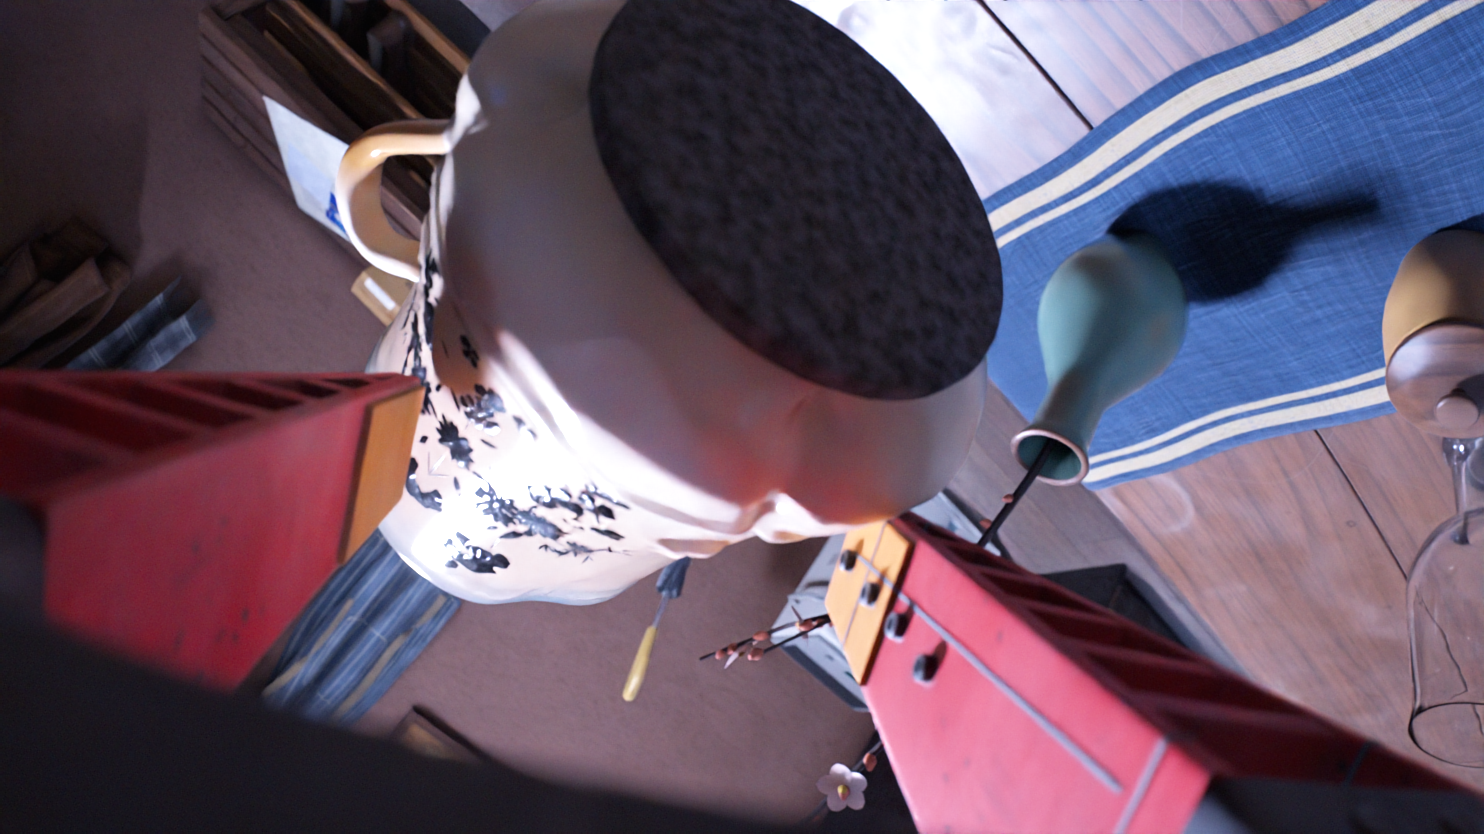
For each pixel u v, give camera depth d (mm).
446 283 99
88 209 1520
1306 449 484
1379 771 58
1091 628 83
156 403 69
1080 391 391
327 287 1751
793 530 105
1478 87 287
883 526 113
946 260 113
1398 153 331
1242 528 563
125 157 1576
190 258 1615
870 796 1968
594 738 1820
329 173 1550
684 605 1994
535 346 87
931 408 107
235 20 1408
